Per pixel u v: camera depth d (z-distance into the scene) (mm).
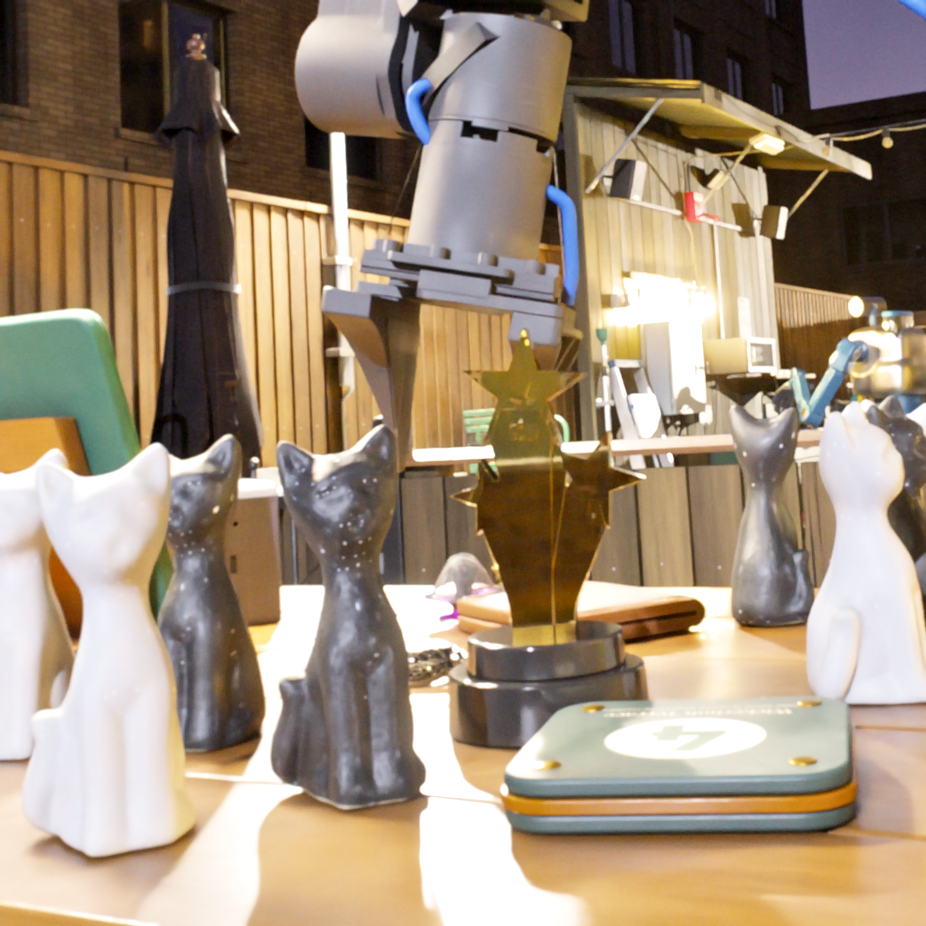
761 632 679
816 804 357
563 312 540
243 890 341
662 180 8418
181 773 400
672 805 362
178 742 400
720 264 9144
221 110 4477
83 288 4438
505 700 470
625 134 8005
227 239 4403
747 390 9218
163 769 385
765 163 10077
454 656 663
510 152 571
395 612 428
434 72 581
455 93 574
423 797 420
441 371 6248
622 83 7368
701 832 362
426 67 607
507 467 508
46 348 698
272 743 426
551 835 370
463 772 442
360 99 603
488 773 439
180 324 4297
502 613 694
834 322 11771
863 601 508
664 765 376
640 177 7616
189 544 511
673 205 8531
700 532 2439
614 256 7698
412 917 315
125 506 395
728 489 2420
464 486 2671
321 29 616
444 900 325
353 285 5720
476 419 6107
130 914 328
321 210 5566
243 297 5112
